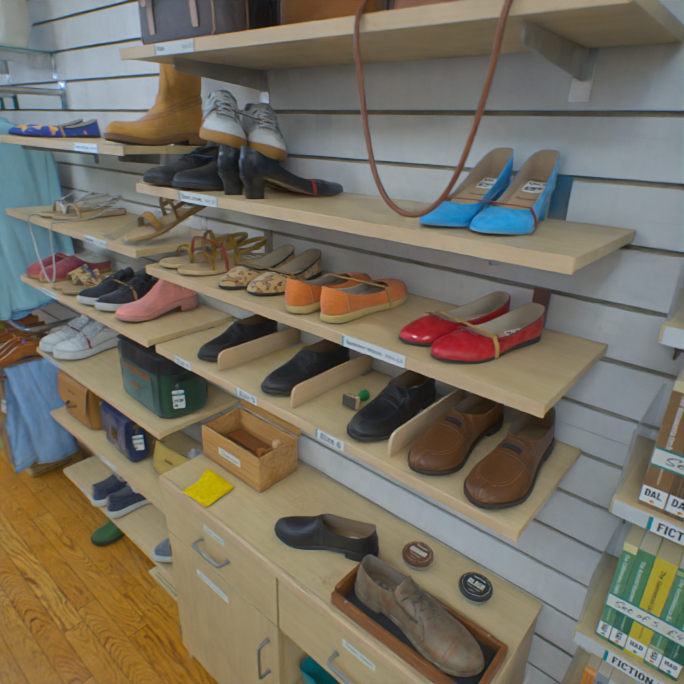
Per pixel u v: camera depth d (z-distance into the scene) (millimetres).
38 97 2100
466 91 937
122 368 1664
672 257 797
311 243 1303
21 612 1961
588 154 834
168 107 1307
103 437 2007
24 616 1946
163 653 1828
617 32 666
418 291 1127
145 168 1717
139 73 1590
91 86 1801
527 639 1127
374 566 1135
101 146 1269
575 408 966
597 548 1015
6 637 1864
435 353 792
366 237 1181
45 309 2747
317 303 997
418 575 1194
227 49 931
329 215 842
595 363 855
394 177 1088
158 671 1767
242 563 1309
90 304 1632
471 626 1040
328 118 1159
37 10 1906
